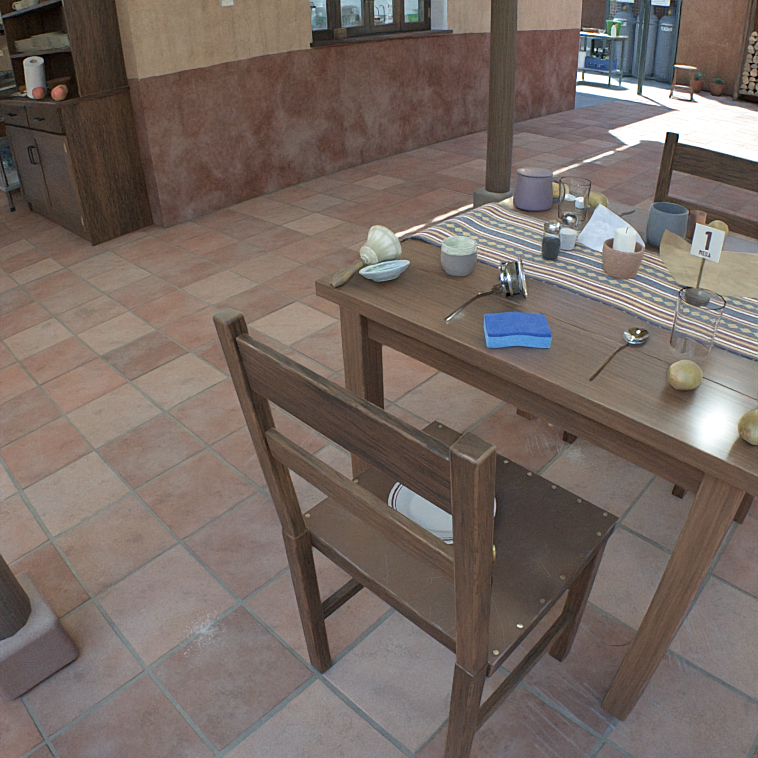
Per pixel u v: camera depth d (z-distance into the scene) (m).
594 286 1.127
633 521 1.622
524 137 5.297
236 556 1.580
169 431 2.018
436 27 4.711
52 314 2.779
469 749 1.003
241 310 2.700
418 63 4.586
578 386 0.870
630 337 0.972
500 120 3.194
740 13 7.500
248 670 1.305
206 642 1.365
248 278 2.976
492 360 0.946
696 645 1.291
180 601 1.461
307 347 2.420
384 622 1.406
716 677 1.219
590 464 1.819
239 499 1.753
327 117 4.185
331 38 4.075
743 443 0.752
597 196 1.451
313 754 1.142
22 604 1.208
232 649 1.350
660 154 4.895
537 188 1.435
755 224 1.559
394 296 1.114
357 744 1.159
